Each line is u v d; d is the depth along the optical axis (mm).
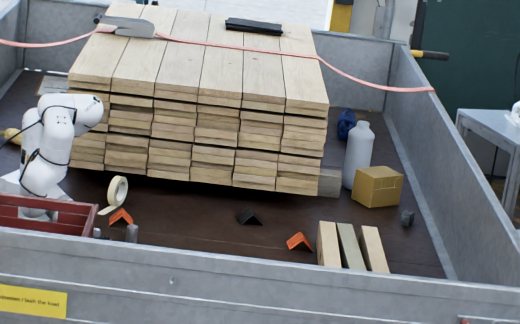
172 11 4620
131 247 2459
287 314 2504
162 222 3461
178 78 3613
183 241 3342
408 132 4459
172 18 4487
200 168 3617
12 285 2485
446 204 3613
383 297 2498
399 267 3362
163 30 4257
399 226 3689
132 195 3646
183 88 3543
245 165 3612
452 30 6402
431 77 6477
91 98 3171
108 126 3594
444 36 6412
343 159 4292
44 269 2474
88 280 2482
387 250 3478
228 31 4385
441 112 3891
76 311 2502
